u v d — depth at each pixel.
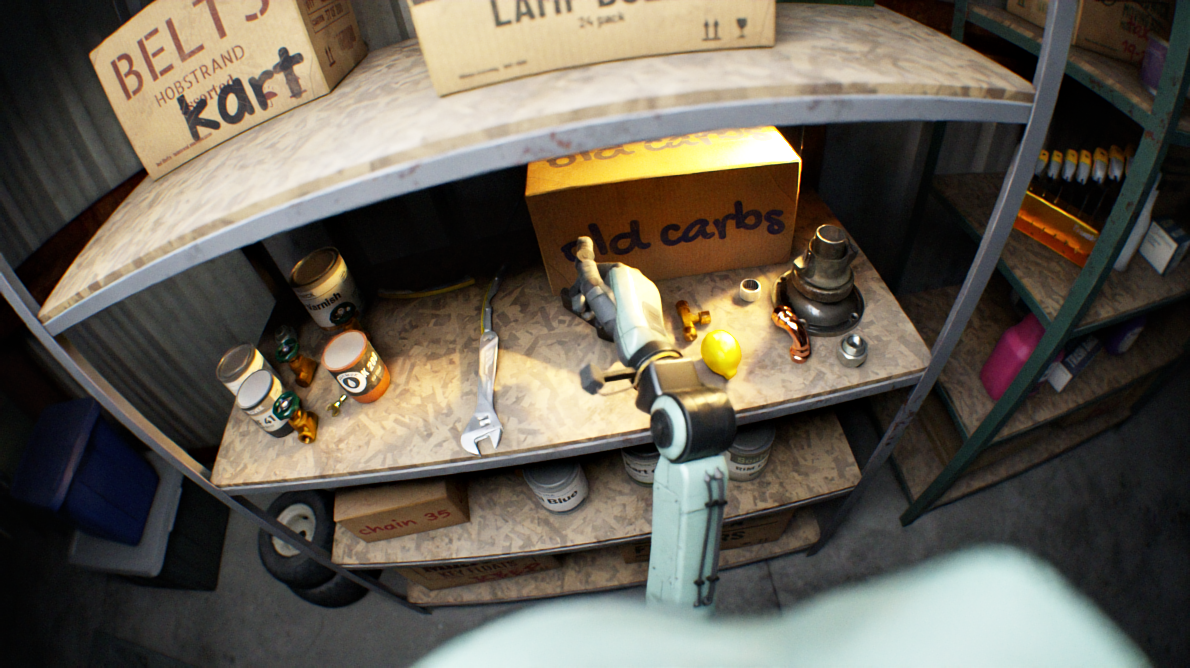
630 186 0.668
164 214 0.375
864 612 0.076
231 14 0.377
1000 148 1.140
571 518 0.974
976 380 1.031
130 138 0.432
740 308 0.745
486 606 1.324
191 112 0.447
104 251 0.372
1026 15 0.564
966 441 0.955
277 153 0.387
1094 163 0.582
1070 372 0.900
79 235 0.887
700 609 0.494
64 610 1.210
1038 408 0.942
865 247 1.405
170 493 1.243
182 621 1.271
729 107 0.322
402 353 0.777
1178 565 0.849
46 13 0.418
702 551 0.481
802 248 0.819
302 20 0.420
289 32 0.423
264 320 1.309
